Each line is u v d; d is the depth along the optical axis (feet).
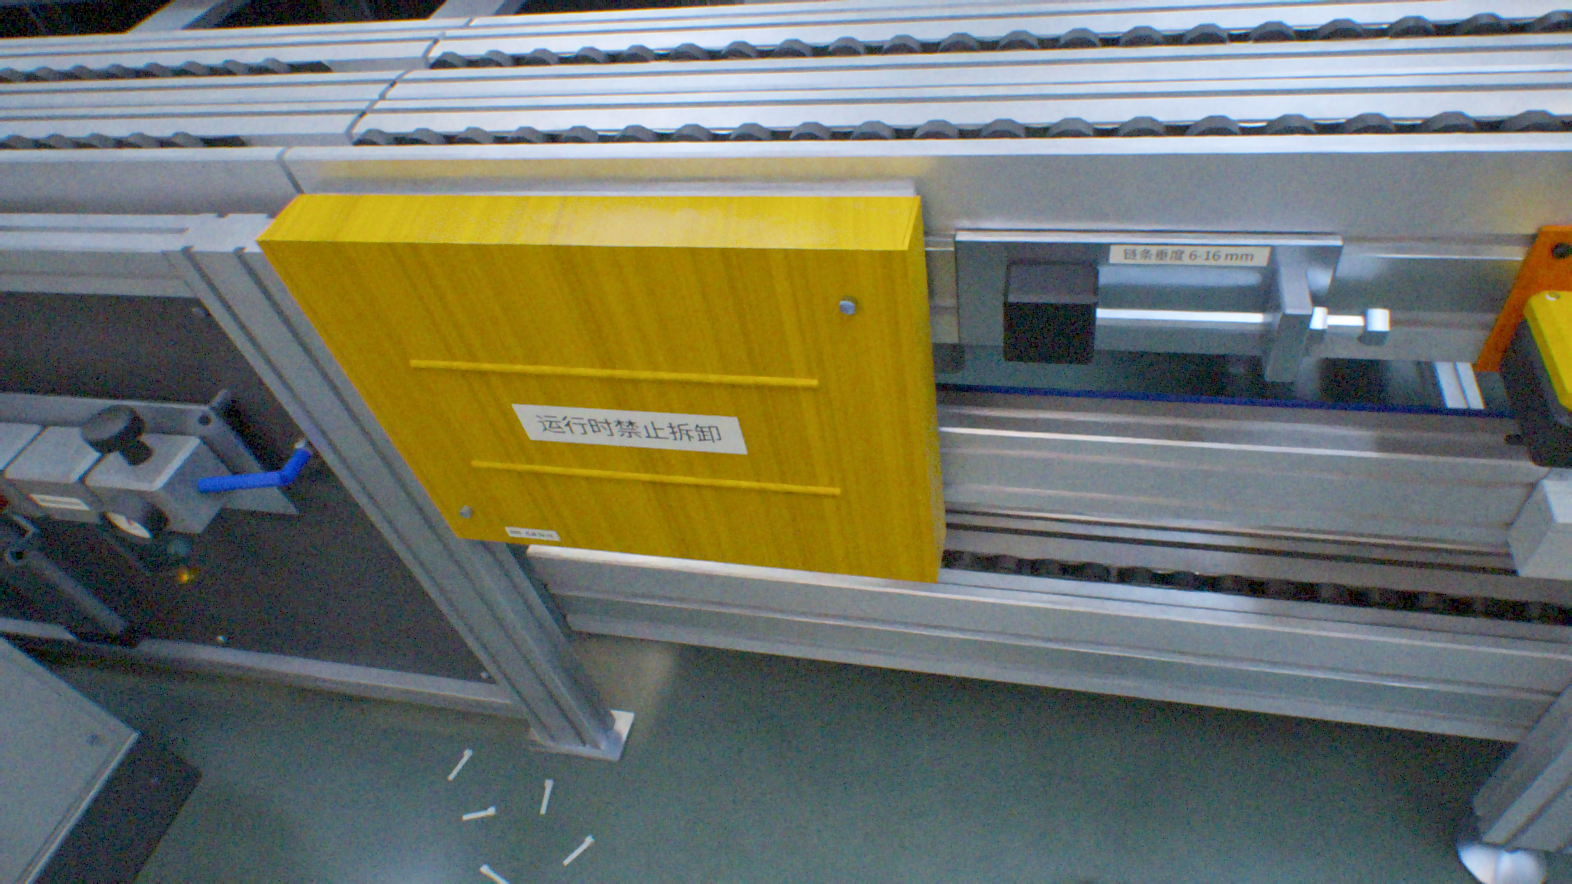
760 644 3.111
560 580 3.070
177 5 4.071
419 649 3.417
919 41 2.100
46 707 3.183
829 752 3.514
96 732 3.356
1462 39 1.809
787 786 3.448
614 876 3.313
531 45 2.354
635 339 1.893
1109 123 1.787
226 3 4.076
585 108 2.092
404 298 1.944
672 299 1.793
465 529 2.572
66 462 2.470
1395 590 2.586
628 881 3.295
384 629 3.352
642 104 2.069
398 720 3.848
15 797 3.106
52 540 3.371
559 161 1.852
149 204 2.176
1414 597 2.572
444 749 3.733
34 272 2.186
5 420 2.637
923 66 2.017
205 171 2.065
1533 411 1.578
